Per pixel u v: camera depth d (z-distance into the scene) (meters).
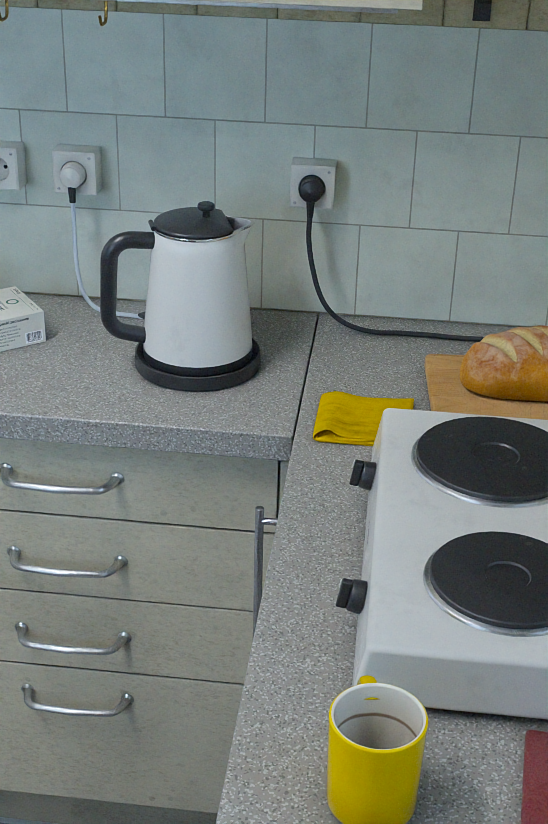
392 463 1.333
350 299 1.865
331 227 1.812
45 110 1.778
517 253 1.797
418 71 1.686
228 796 0.995
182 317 1.602
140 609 1.752
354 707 0.985
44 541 1.713
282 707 1.090
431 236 1.800
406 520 1.233
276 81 1.716
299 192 1.726
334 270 1.845
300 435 1.535
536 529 1.223
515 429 1.389
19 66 1.751
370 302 1.864
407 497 1.272
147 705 1.841
